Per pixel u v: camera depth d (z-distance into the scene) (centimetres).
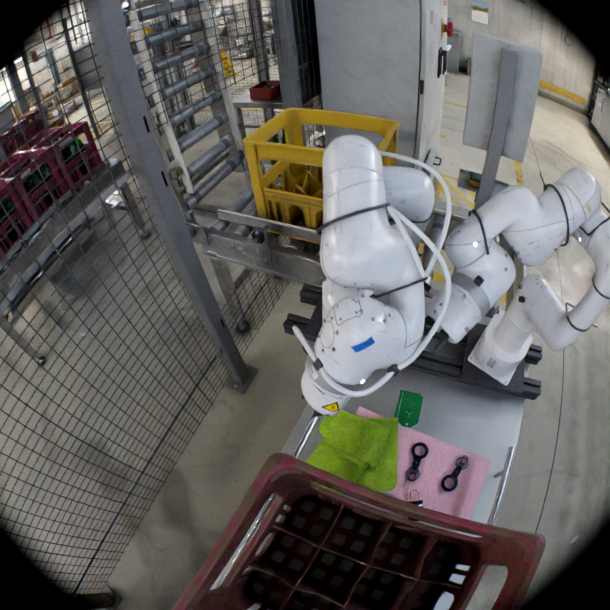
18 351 175.0
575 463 106.3
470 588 34.6
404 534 56.6
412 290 38.9
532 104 77.7
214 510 117.7
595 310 41.6
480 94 85.8
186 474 128.0
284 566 54.4
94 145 167.6
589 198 35.0
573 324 45.7
